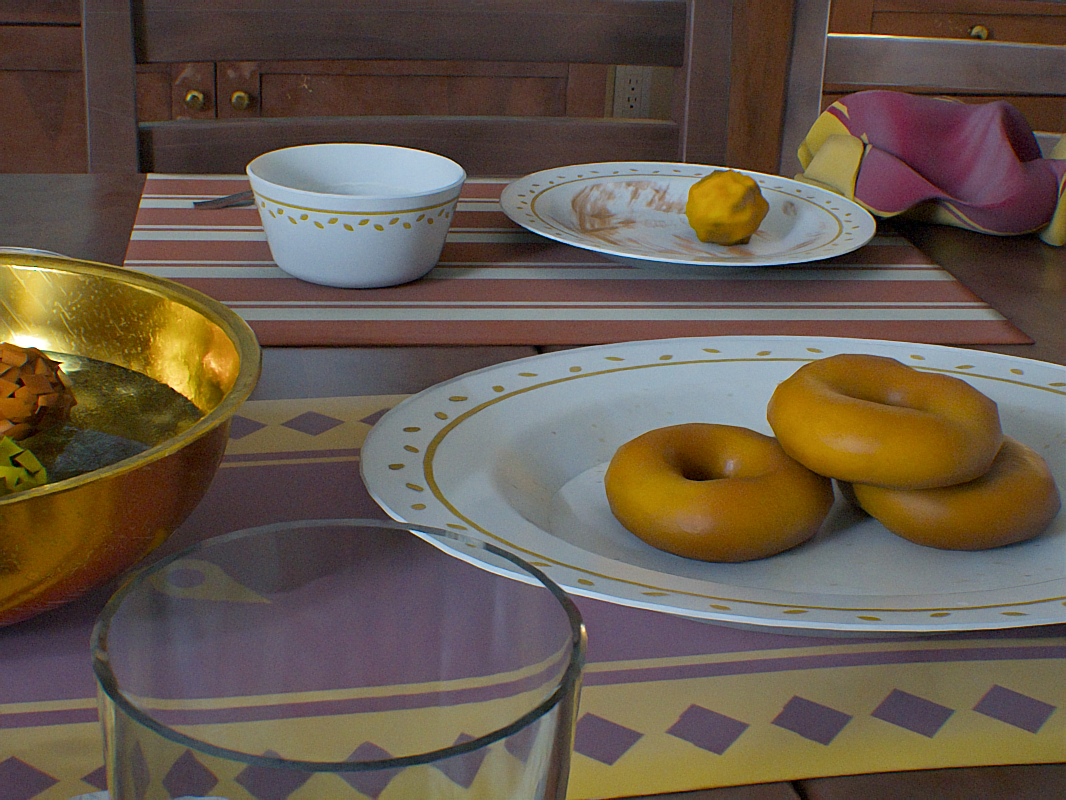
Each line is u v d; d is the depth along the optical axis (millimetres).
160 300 543
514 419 572
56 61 2380
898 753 431
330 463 585
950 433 508
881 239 901
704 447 548
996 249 900
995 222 883
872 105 928
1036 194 875
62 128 2425
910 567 520
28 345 567
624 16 1135
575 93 2555
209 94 2442
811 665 471
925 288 820
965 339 749
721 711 446
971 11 2553
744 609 446
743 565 516
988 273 856
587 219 890
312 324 722
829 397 521
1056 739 442
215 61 1076
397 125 1126
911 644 486
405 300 760
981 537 523
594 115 2575
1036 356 737
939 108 930
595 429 589
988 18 2571
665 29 1140
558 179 918
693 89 1145
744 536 503
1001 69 1597
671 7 1136
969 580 514
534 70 2529
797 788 425
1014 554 533
